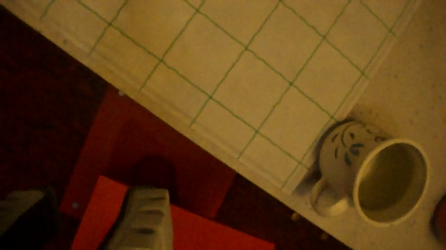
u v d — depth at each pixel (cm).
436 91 45.6
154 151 130.5
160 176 108.7
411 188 36.9
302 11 40.6
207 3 38.9
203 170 134.6
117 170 129.4
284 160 43.4
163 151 131.0
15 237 12.7
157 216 13.2
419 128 46.1
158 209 13.9
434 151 47.2
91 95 124.9
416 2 42.9
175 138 130.9
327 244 151.0
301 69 41.8
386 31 42.8
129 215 13.4
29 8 35.8
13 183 125.1
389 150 41.7
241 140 42.1
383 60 43.4
